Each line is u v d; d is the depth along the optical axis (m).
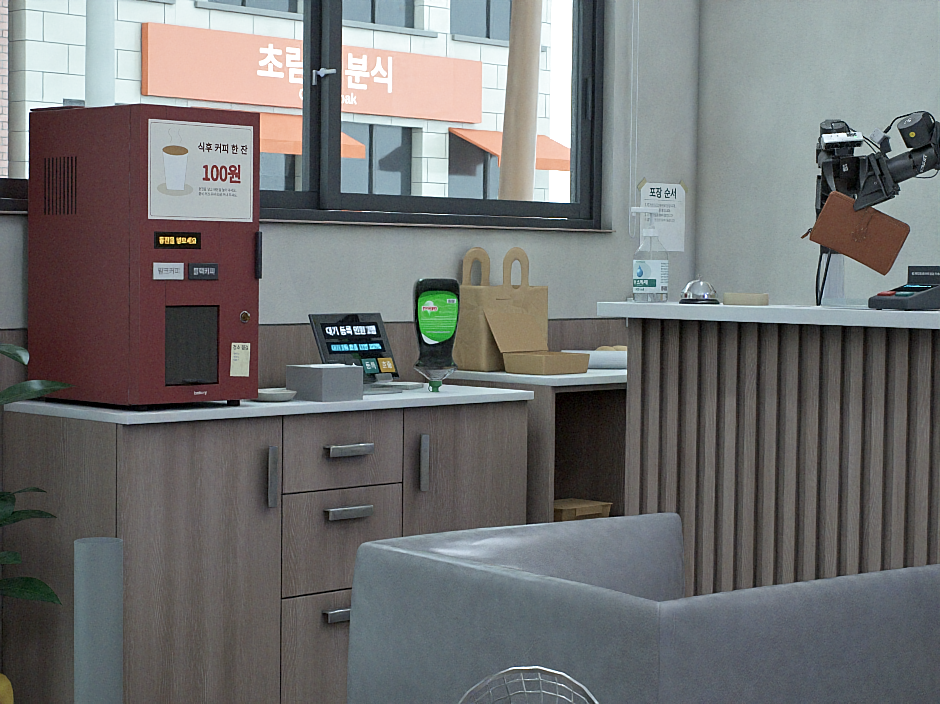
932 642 2.854
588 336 5.583
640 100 5.707
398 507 4.469
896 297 3.667
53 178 4.134
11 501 3.996
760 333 3.975
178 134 3.986
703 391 4.079
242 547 4.145
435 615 2.878
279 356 4.761
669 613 2.533
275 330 4.749
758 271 5.760
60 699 4.082
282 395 4.276
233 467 4.118
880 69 5.456
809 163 5.627
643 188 5.731
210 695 4.099
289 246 4.770
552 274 5.462
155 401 3.973
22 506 4.164
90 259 4.047
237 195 4.102
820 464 3.881
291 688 4.259
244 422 4.135
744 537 4.000
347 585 4.366
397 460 4.461
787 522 3.925
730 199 5.825
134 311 3.946
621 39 5.634
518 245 5.357
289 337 4.782
